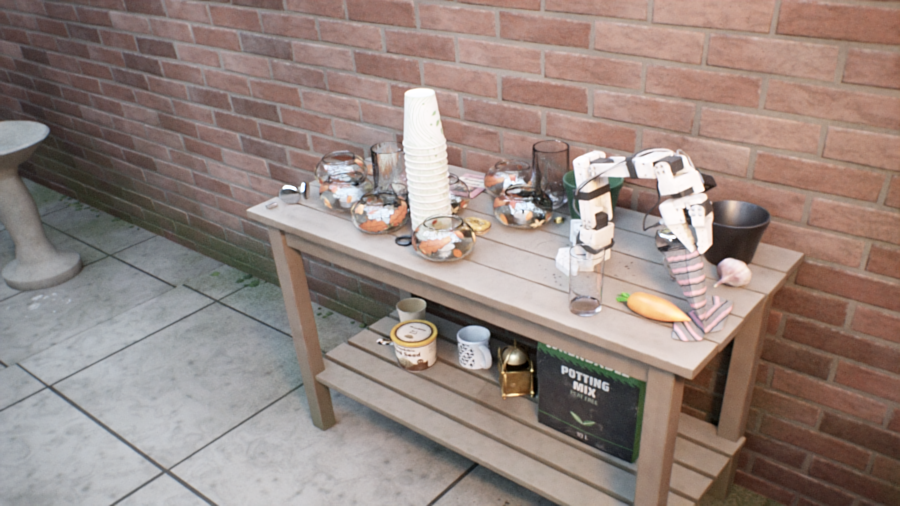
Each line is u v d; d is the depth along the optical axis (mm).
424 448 2058
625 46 1509
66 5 2797
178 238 3155
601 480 1654
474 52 1748
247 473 2013
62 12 2840
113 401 2304
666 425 1300
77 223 3403
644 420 1327
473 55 1754
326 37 2025
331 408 2122
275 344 2514
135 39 2622
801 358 1604
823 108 1336
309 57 2106
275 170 2475
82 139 3265
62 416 2257
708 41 1406
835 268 1463
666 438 1318
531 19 1613
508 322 1440
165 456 2084
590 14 1524
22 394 2356
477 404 1893
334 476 1986
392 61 1919
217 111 2521
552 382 1715
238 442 2118
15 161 2665
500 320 1451
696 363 1197
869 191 1355
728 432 1728
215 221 2895
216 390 2321
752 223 1454
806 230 1463
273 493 1947
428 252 1477
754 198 1497
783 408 1694
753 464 1827
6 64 3376
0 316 2759
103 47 2784
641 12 1456
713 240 1414
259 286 2841
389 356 2084
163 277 2939
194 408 2254
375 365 2053
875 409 1554
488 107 1799
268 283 2856
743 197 1510
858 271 1440
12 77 3405
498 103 1777
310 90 2177
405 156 1522
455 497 1902
